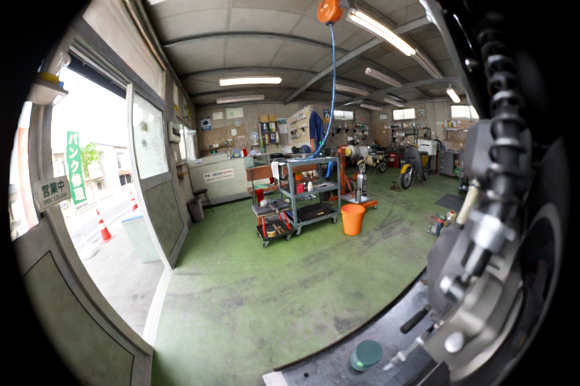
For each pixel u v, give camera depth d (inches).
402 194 101.23
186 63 65.27
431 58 56.73
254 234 73.48
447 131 130.02
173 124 70.15
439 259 5.81
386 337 10.60
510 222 2.51
